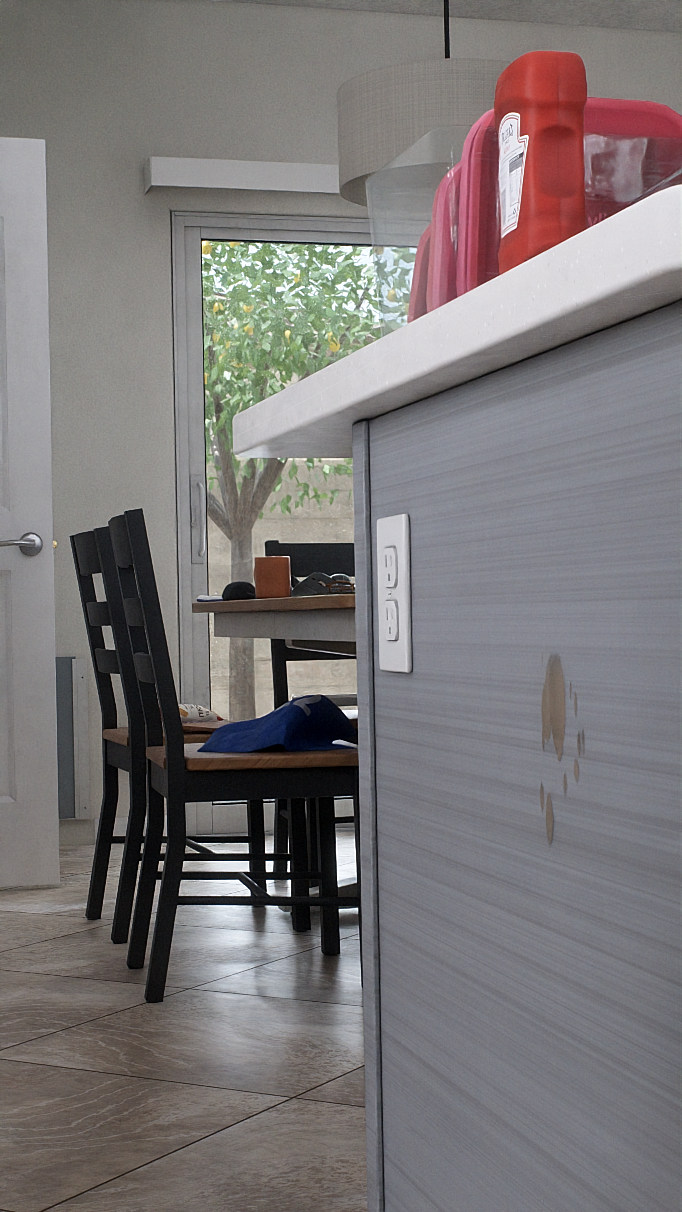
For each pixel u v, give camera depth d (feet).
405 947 4.474
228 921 14.490
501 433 3.757
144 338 19.752
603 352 3.251
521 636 3.670
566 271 3.072
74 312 19.558
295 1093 9.242
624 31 21.205
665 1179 3.070
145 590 11.459
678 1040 3.011
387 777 4.593
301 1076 9.580
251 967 12.576
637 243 2.798
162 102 19.809
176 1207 7.494
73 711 19.488
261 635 13.815
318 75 20.260
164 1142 8.425
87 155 19.599
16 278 16.360
